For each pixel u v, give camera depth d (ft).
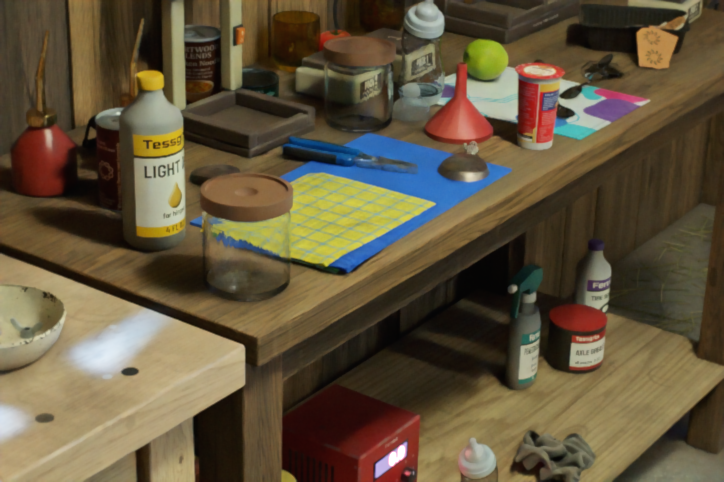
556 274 12.313
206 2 8.024
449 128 7.412
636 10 9.084
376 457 8.146
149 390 5.209
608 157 7.599
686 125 8.649
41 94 6.621
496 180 6.997
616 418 9.542
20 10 7.003
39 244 6.251
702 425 10.425
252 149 7.160
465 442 9.247
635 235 13.406
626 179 12.931
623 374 10.051
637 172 13.079
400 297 6.579
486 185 6.927
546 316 10.779
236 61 7.620
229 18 7.511
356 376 9.944
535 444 9.083
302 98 7.951
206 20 8.061
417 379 9.927
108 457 5.056
